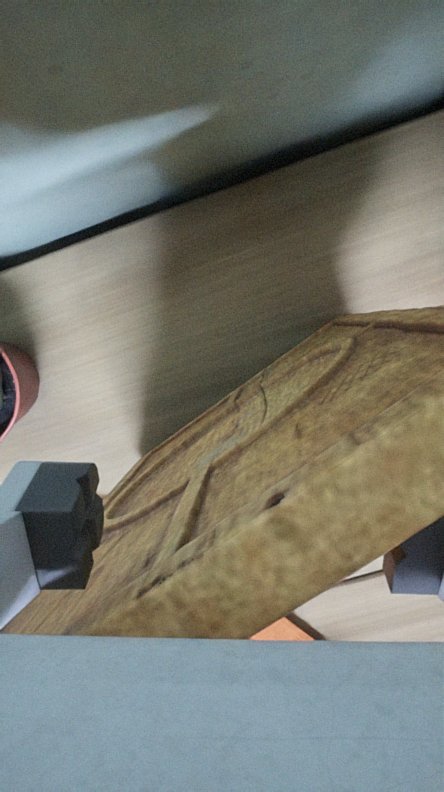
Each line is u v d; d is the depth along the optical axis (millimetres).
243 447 145
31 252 350
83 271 325
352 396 117
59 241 347
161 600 80
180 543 94
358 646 55
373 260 309
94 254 323
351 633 344
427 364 101
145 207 336
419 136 298
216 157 287
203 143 260
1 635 57
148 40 160
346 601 341
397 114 314
